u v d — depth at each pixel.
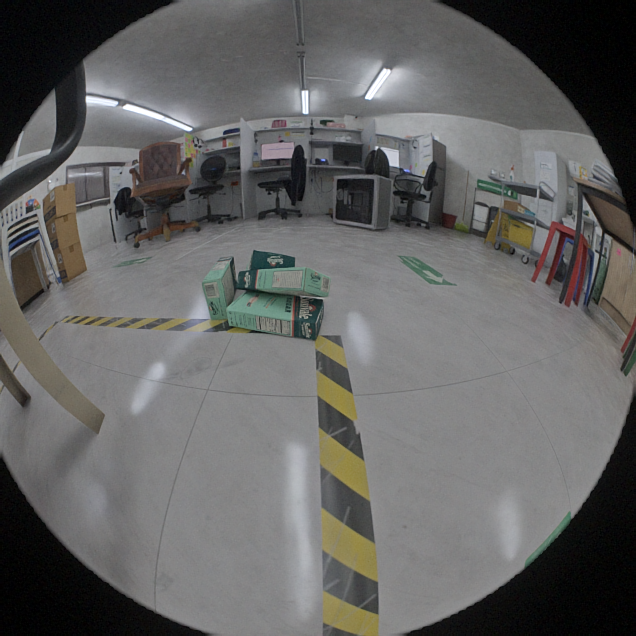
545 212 1.301
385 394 0.256
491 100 0.949
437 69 0.913
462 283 0.626
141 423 0.192
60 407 0.151
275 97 2.495
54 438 0.098
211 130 3.602
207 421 0.216
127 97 0.970
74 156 1.311
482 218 2.572
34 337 0.083
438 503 0.117
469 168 2.471
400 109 2.552
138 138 2.593
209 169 2.207
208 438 0.196
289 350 0.339
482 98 1.042
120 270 0.841
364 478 0.160
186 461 0.164
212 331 0.381
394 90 1.877
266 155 2.470
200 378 0.277
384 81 1.667
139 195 1.170
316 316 0.359
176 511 0.109
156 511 0.100
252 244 1.060
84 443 0.128
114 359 0.286
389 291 0.542
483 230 2.660
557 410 0.140
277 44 0.925
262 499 0.141
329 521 0.122
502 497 0.087
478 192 2.577
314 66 1.485
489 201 2.490
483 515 0.080
